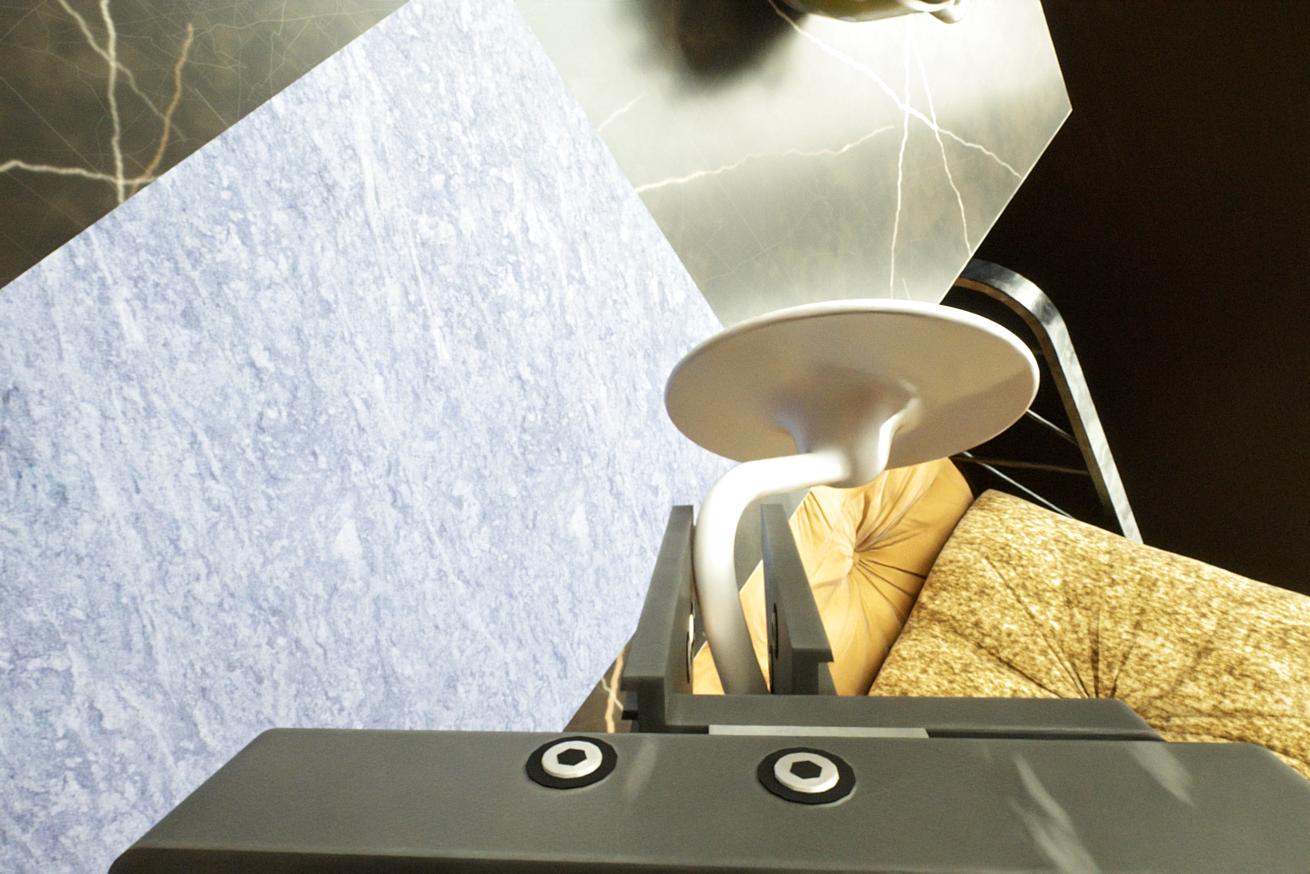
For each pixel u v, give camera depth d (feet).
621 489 1.178
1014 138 1.790
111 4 0.753
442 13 0.950
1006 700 0.275
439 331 0.981
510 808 0.204
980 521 3.104
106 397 0.775
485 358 1.023
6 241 0.720
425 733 0.244
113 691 0.799
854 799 0.202
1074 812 0.194
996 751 0.222
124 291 0.777
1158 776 0.207
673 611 0.325
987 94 1.706
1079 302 3.984
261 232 0.848
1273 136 2.863
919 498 3.193
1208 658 2.554
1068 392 2.856
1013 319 4.344
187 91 0.797
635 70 1.133
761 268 1.324
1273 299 3.366
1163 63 2.880
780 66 1.312
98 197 0.760
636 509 1.199
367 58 0.901
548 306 1.074
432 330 0.975
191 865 0.193
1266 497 4.312
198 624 0.842
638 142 1.147
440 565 1.008
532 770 0.220
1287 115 2.783
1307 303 3.293
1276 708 2.420
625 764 0.222
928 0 1.164
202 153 0.808
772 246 1.336
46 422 0.748
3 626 0.740
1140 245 3.528
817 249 1.407
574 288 1.098
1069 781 0.207
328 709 0.935
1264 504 4.363
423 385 0.974
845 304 0.501
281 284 0.865
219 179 0.819
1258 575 4.878
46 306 0.740
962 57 1.636
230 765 0.230
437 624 1.013
